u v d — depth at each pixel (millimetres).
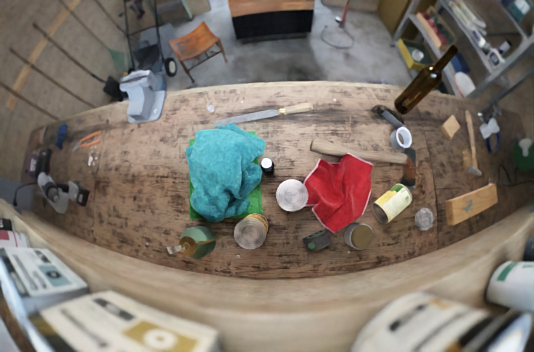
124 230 524
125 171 590
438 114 580
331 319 96
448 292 87
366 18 2003
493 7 476
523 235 77
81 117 701
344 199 517
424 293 92
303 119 601
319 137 581
